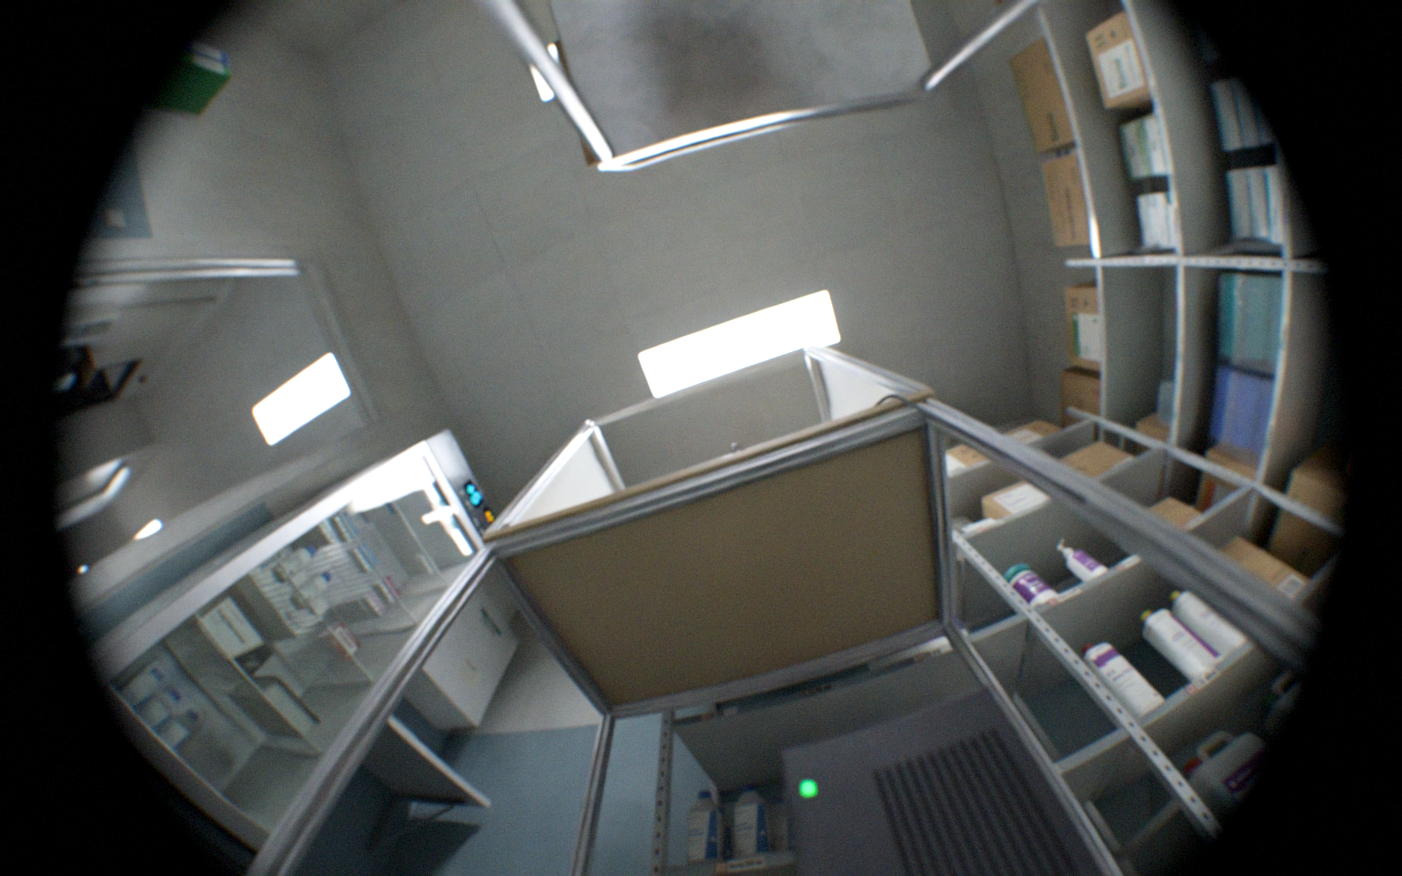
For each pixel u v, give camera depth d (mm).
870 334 2369
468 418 2546
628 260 2221
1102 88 875
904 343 2385
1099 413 1508
